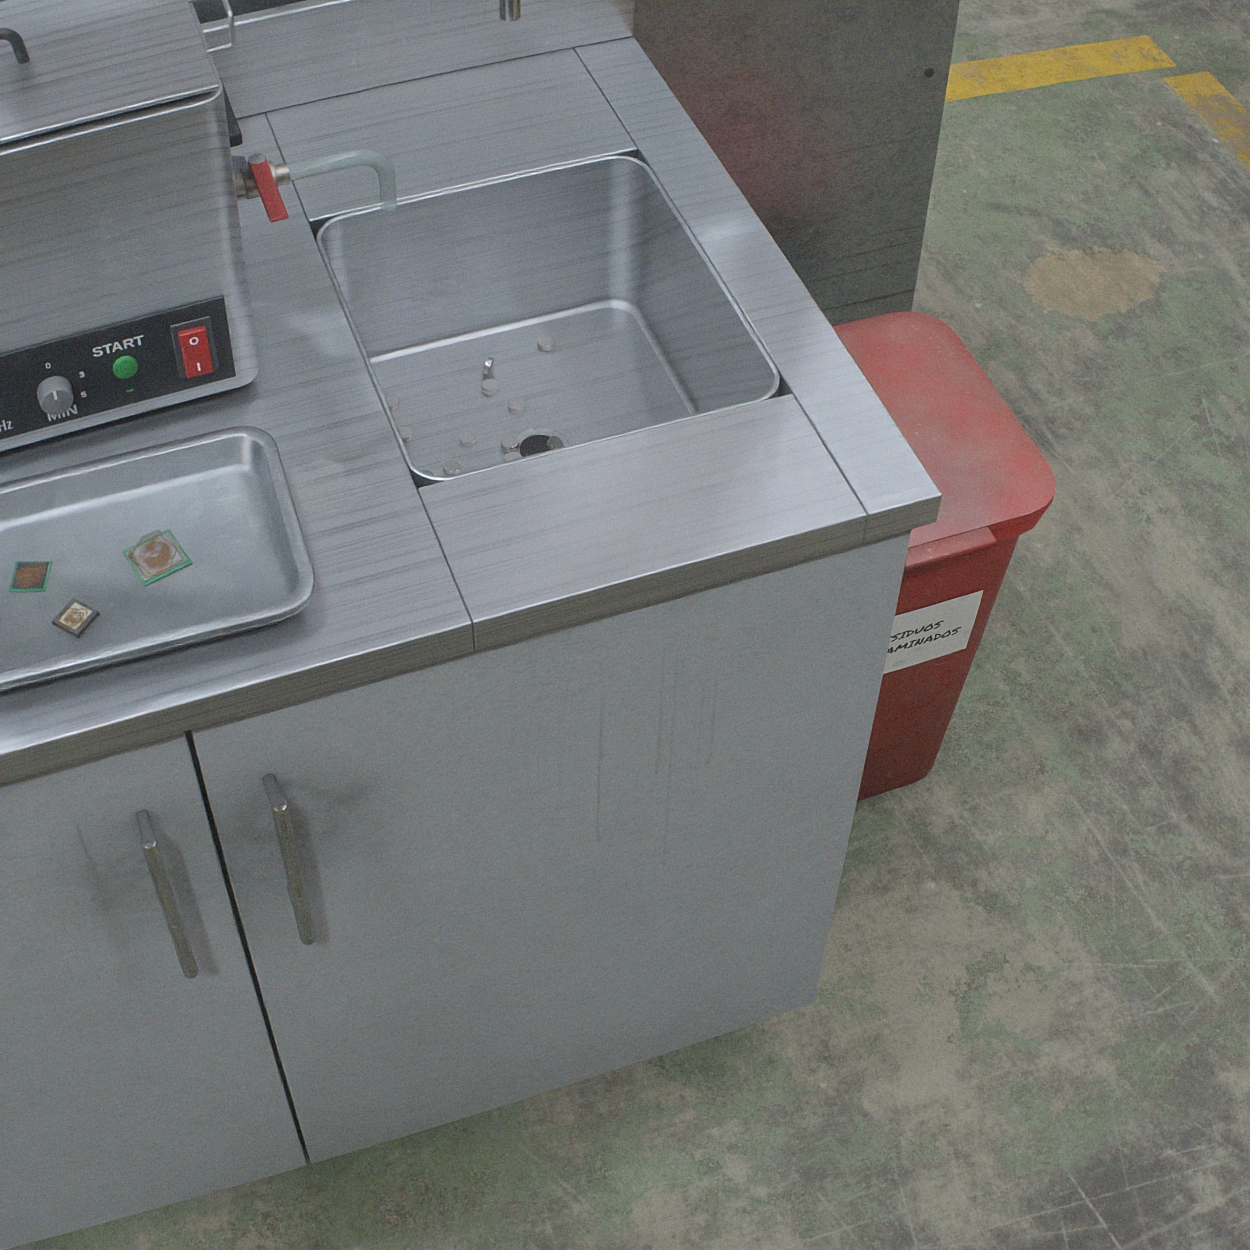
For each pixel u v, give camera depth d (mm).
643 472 1366
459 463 1588
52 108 1177
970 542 1821
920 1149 1946
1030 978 2080
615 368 1673
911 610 1936
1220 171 3040
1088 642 2386
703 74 1829
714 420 1402
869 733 1591
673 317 1632
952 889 2152
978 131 3070
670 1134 1952
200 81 1195
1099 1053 2020
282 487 1307
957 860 2177
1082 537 2500
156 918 1413
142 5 1256
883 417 1410
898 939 2109
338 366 1428
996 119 3095
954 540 1822
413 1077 1751
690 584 1331
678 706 1458
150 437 1377
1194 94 3183
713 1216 1894
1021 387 2678
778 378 1434
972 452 1874
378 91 1658
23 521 1315
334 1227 1871
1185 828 2211
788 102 1895
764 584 1384
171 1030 1539
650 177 1589
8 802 1250
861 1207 1903
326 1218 1877
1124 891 2154
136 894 1381
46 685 1230
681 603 1364
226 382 1381
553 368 1671
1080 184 2991
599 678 1394
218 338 1345
